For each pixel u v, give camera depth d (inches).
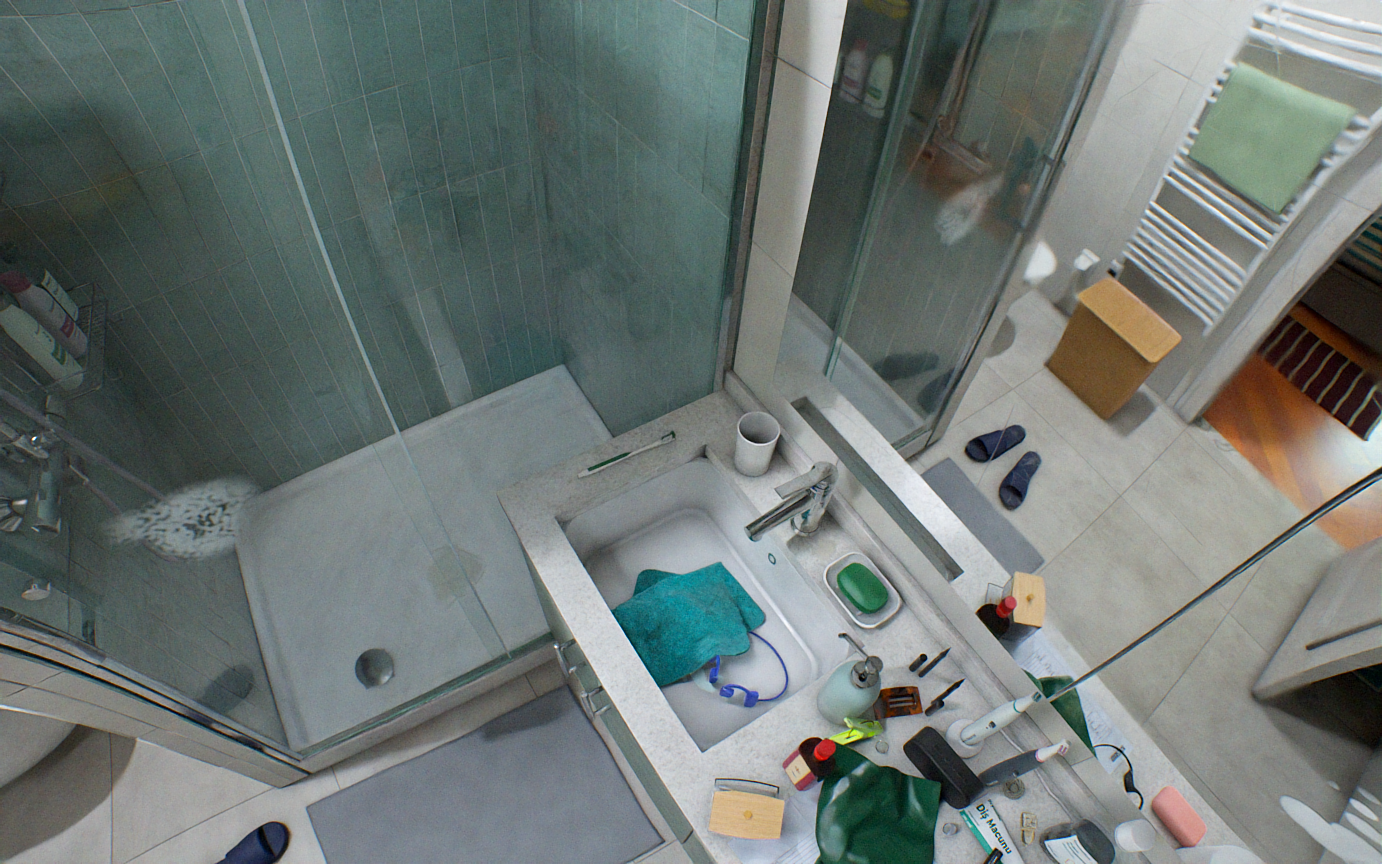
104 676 33.73
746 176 37.40
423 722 64.40
